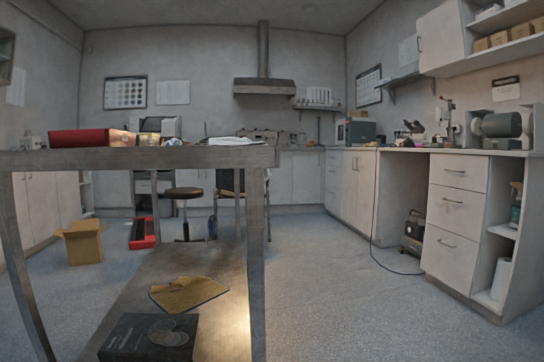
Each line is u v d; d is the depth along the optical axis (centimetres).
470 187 121.6
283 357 98.4
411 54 244.2
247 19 346.4
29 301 44.4
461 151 126.1
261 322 54.9
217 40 361.6
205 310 102.5
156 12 302.5
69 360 77.8
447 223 138.0
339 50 399.3
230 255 164.2
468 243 121.1
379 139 319.6
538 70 116.5
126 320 81.3
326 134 407.9
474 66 159.6
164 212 314.3
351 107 394.1
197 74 361.4
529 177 89.5
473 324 105.2
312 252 219.8
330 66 398.9
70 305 116.1
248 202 51.8
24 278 44.4
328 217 334.8
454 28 152.0
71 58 295.3
